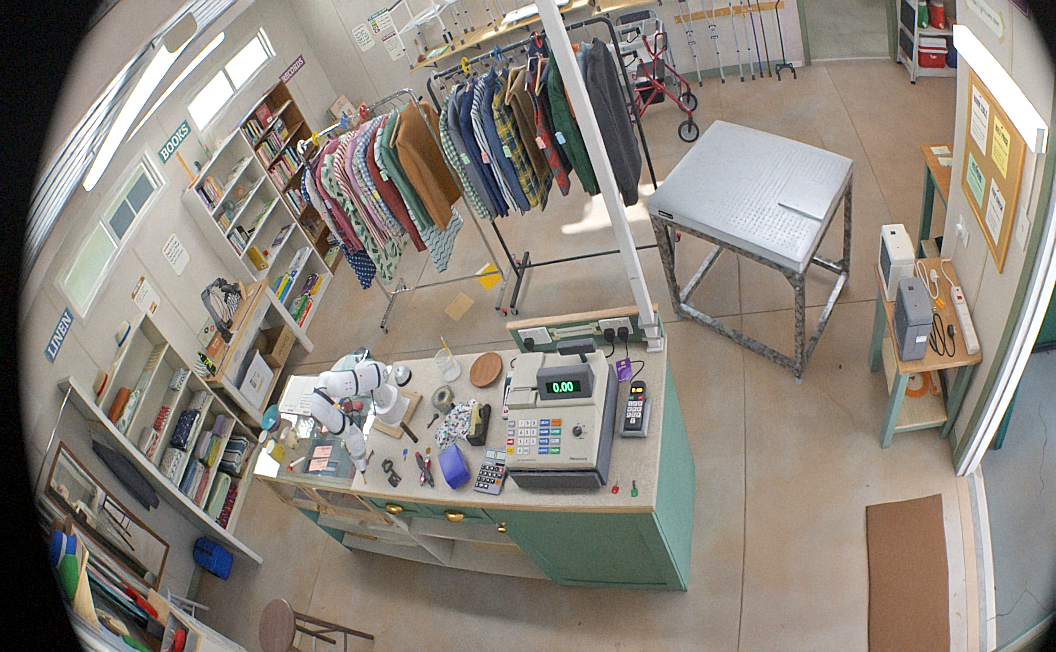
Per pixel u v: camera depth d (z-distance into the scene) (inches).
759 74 175.28
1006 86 36.80
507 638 93.29
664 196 101.03
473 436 74.25
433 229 134.97
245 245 159.42
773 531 86.54
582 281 143.28
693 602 85.05
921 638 61.54
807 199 85.71
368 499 81.48
